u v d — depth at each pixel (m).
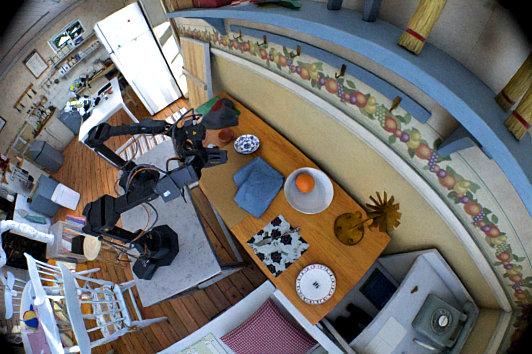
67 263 1.332
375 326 0.347
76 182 1.936
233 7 0.239
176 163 0.911
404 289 0.380
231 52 0.657
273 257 0.566
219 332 0.741
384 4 0.161
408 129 0.300
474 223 0.228
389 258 0.610
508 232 0.138
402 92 0.256
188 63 0.960
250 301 0.817
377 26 0.157
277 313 0.714
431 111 0.228
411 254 0.472
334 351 0.480
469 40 0.090
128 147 2.067
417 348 0.275
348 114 0.427
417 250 0.468
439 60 0.117
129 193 0.369
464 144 0.160
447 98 0.093
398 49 0.117
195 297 1.221
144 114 2.382
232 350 0.641
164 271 0.657
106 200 0.350
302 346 0.611
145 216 0.783
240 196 0.656
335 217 0.608
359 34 0.131
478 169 0.185
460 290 0.289
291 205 0.597
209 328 0.752
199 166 0.449
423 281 0.377
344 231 0.580
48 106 1.767
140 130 0.564
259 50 0.520
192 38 0.834
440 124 0.225
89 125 1.343
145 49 1.497
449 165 0.247
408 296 0.367
